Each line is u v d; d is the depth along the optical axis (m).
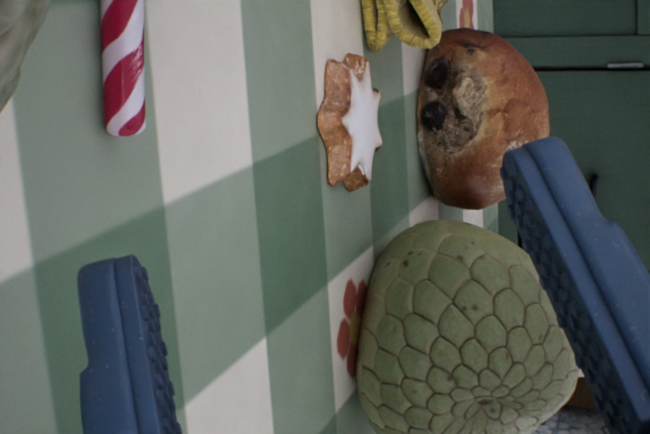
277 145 0.357
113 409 0.155
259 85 0.341
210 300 0.311
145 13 0.269
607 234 0.163
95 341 0.164
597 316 0.155
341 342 0.427
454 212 0.616
